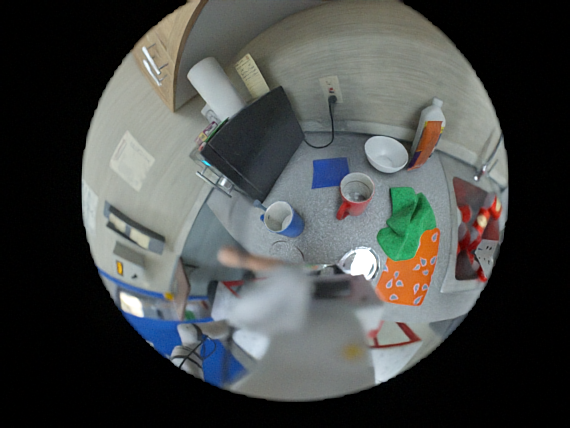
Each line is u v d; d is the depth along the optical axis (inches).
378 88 8.82
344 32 4.05
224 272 31.88
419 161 8.03
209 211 26.62
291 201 15.16
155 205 13.18
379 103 10.56
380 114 11.86
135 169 7.84
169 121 12.44
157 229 13.30
